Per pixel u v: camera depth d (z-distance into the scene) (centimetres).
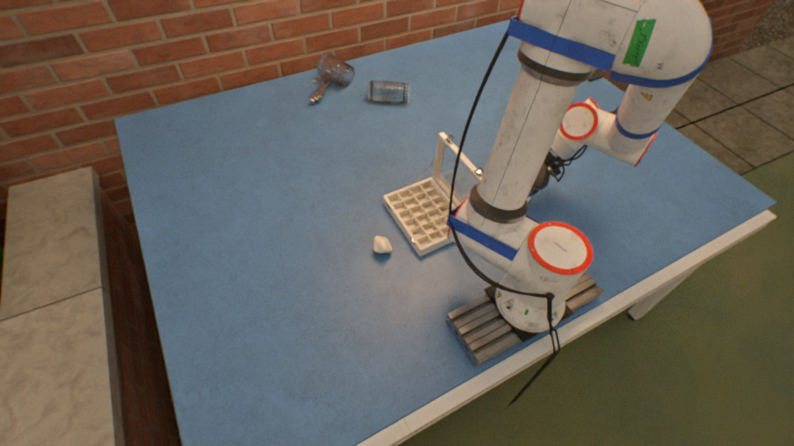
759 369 172.1
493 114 141.2
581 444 152.1
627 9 50.4
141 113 133.8
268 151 125.8
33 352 114.1
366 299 97.3
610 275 104.2
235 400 82.7
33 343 115.6
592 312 98.1
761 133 265.6
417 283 100.4
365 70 153.8
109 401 107.4
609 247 109.4
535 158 69.5
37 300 123.3
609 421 157.3
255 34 148.8
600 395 162.9
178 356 87.5
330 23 158.7
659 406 161.4
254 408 82.0
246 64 155.4
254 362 87.4
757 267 202.9
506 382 164.3
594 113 88.1
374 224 110.7
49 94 133.7
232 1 137.9
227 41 146.3
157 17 131.9
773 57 322.6
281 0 144.6
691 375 169.3
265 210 112.0
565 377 166.5
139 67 139.9
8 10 115.2
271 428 80.0
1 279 139.3
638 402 161.9
